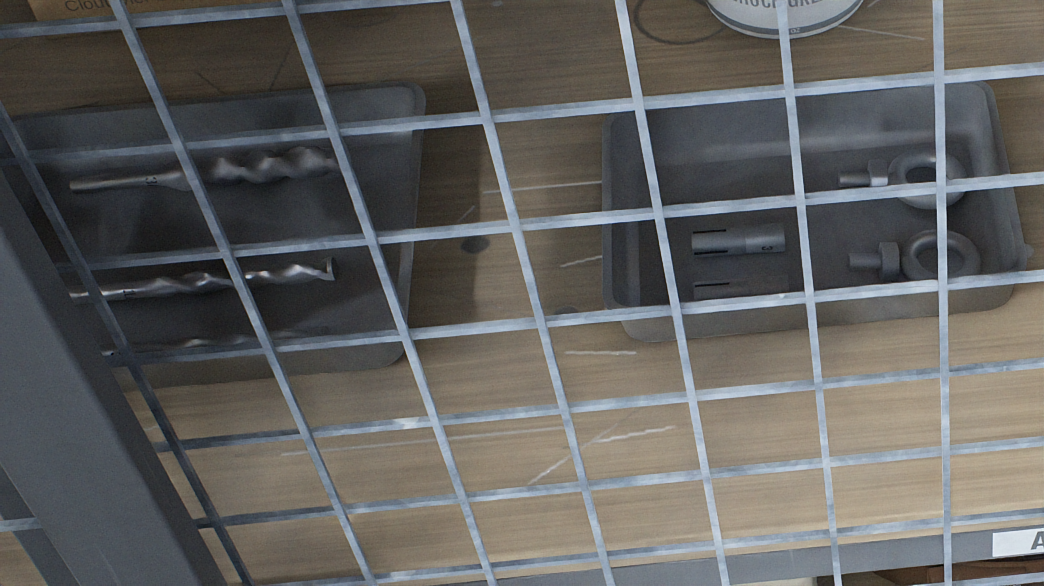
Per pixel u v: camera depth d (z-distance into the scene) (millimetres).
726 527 908
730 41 1138
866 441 940
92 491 680
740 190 1053
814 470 929
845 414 951
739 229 1009
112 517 692
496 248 1031
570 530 909
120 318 1001
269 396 967
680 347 710
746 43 1136
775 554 925
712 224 1036
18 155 606
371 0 578
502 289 1011
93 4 1137
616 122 1046
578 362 977
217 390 970
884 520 913
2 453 659
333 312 1001
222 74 1129
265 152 1052
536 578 919
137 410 963
